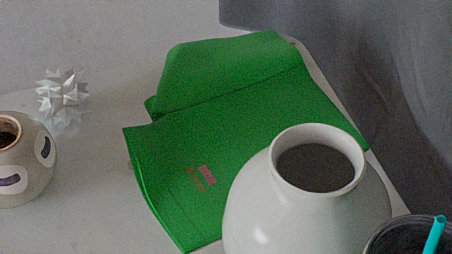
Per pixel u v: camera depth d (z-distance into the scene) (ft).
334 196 2.170
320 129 2.335
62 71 3.006
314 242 2.214
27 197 2.700
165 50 6.000
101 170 2.939
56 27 5.508
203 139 3.027
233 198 2.363
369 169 2.368
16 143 2.671
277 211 2.239
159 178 2.871
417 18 3.026
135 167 2.846
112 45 5.792
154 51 5.969
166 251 2.714
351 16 3.551
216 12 5.917
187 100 3.113
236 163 2.954
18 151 2.661
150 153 2.880
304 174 2.657
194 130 3.052
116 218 2.799
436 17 2.849
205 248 2.726
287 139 2.320
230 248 2.386
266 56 3.259
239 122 3.088
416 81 3.126
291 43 3.413
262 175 2.308
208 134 3.044
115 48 5.820
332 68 3.888
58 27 5.514
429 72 2.988
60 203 2.836
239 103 3.151
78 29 5.586
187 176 2.909
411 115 3.243
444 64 2.871
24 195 2.682
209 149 2.996
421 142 3.198
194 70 3.218
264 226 2.253
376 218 2.283
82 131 3.063
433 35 2.900
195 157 2.968
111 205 2.836
